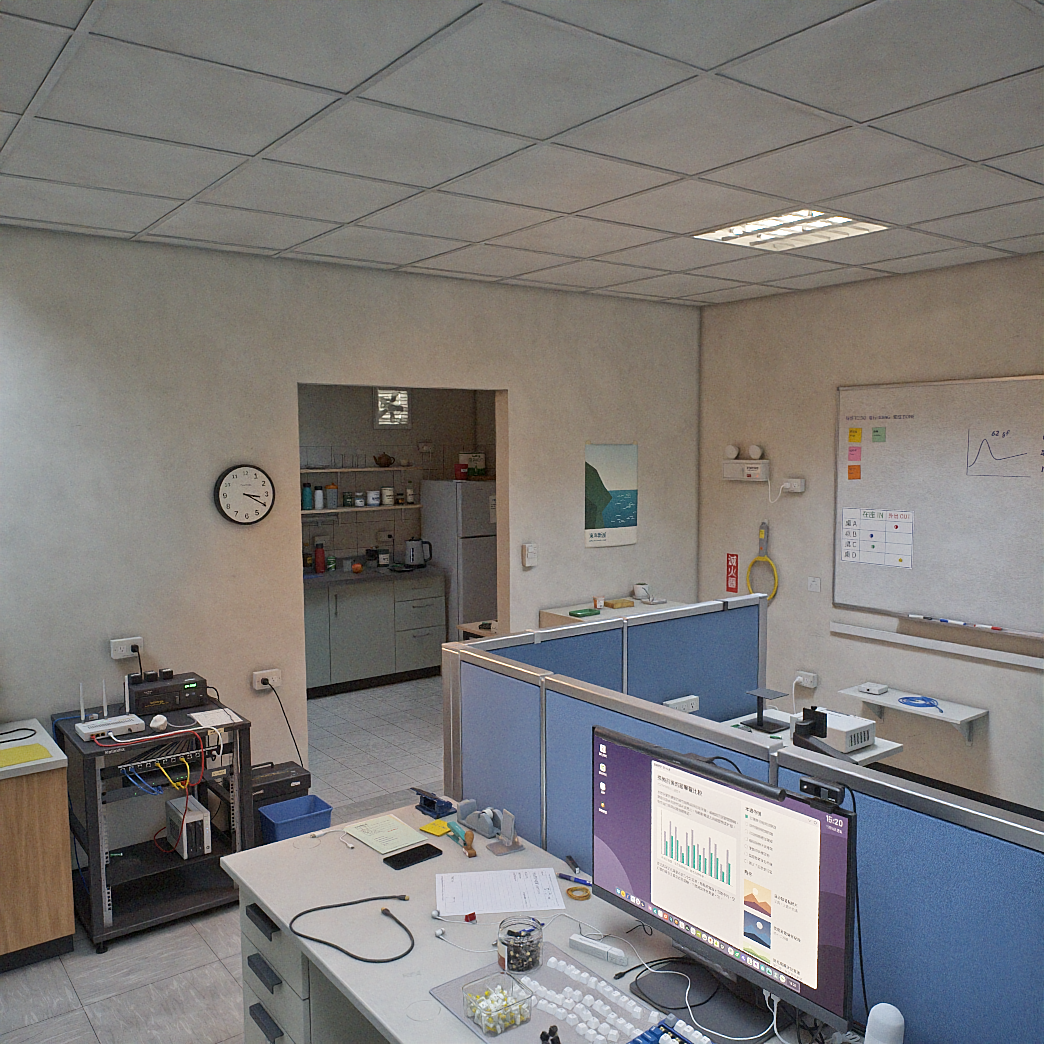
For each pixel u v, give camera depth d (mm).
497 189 3092
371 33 1907
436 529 7368
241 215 3413
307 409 6987
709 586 5912
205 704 3845
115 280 3777
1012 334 4328
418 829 2607
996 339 4388
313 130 2493
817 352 5172
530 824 2559
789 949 1598
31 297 3600
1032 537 4300
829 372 5119
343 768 5231
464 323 4792
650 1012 1759
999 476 4404
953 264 4496
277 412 4225
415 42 1952
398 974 1897
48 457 3674
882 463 4884
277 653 4303
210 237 3771
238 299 4083
